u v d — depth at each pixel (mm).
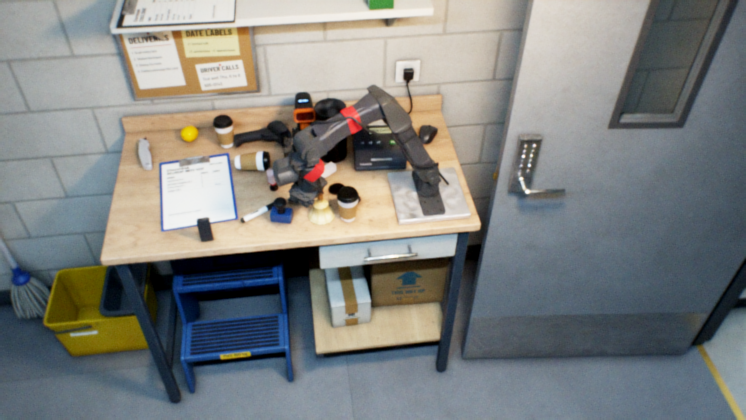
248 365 2668
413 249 2089
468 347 2634
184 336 2498
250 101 2297
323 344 2501
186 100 2258
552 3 1583
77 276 2710
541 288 2378
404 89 2352
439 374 2651
